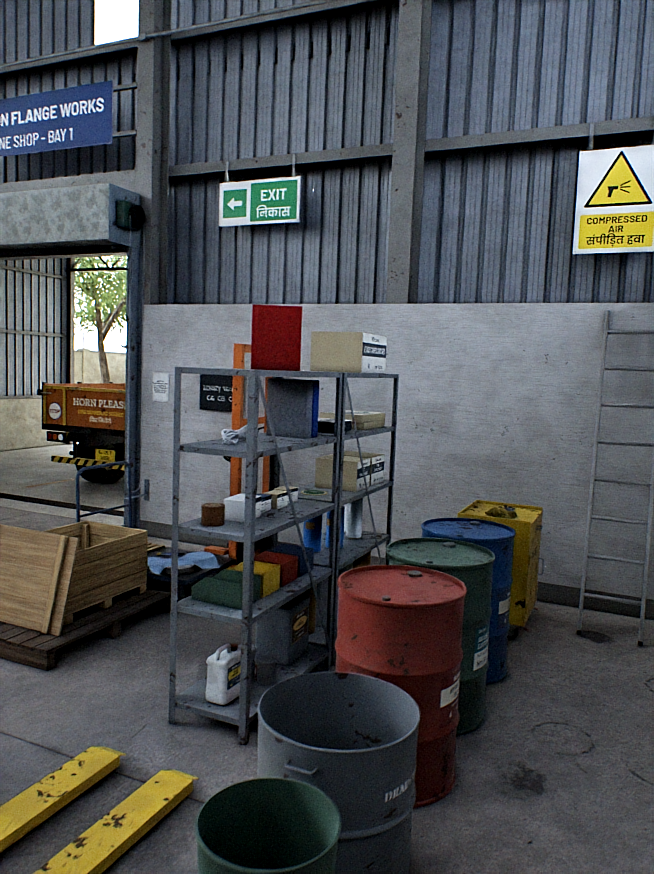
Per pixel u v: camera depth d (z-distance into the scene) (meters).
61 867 2.362
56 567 4.295
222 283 7.225
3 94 8.310
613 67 5.593
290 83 6.762
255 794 2.130
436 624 2.846
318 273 6.769
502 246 6.048
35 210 6.979
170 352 6.963
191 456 6.946
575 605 5.508
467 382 5.742
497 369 5.633
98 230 6.664
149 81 6.843
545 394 5.492
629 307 5.197
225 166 6.862
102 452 9.180
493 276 6.076
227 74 7.027
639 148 5.314
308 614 4.149
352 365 4.438
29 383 13.832
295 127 6.757
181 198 7.364
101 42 7.654
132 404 7.112
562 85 5.760
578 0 5.640
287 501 3.988
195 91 7.197
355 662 2.910
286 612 3.905
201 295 7.342
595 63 5.620
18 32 8.140
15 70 7.926
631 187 5.355
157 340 7.019
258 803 2.134
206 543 6.943
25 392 13.759
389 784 2.286
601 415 5.331
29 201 7.003
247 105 6.958
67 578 4.276
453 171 6.154
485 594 3.505
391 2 6.297
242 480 6.717
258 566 3.795
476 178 6.077
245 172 7.021
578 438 5.412
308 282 6.816
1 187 7.763
